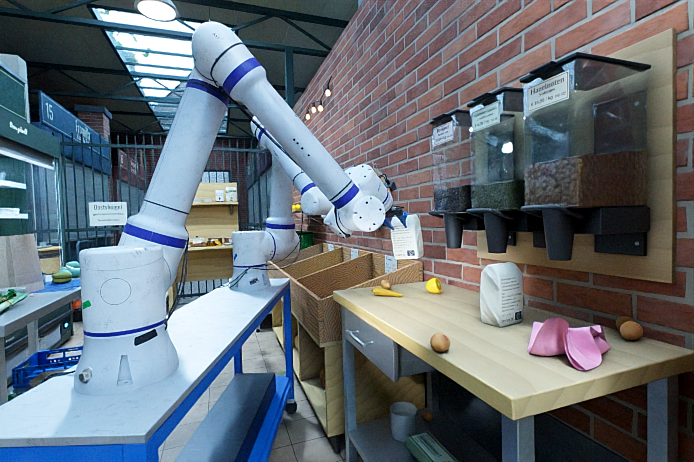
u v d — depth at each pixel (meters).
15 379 2.003
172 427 0.650
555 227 0.815
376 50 2.250
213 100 0.965
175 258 0.955
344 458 1.633
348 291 1.510
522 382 0.651
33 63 6.617
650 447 0.802
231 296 1.574
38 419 0.612
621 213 0.799
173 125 0.952
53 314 3.135
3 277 1.634
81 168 6.147
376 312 1.162
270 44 5.188
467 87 1.457
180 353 0.902
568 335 0.733
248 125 11.491
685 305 0.800
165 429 0.625
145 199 0.936
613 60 0.776
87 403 0.662
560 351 0.755
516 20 1.208
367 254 2.343
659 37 0.814
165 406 0.642
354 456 1.523
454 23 1.519
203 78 0.949
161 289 0.787
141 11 3.225
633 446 0.915
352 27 2.612
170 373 0.776
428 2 1.691
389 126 2.118
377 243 2.347
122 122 10.726
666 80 0.805
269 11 5.172
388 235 2.190
